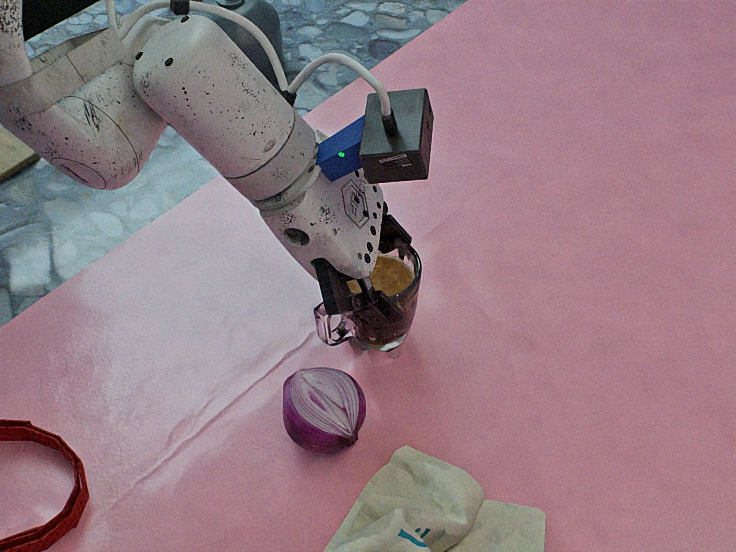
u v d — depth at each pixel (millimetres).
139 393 949
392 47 1290
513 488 877
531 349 974
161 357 976
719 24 1305
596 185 1119
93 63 757
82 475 872
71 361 975
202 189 1127
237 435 917
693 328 987
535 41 1291
